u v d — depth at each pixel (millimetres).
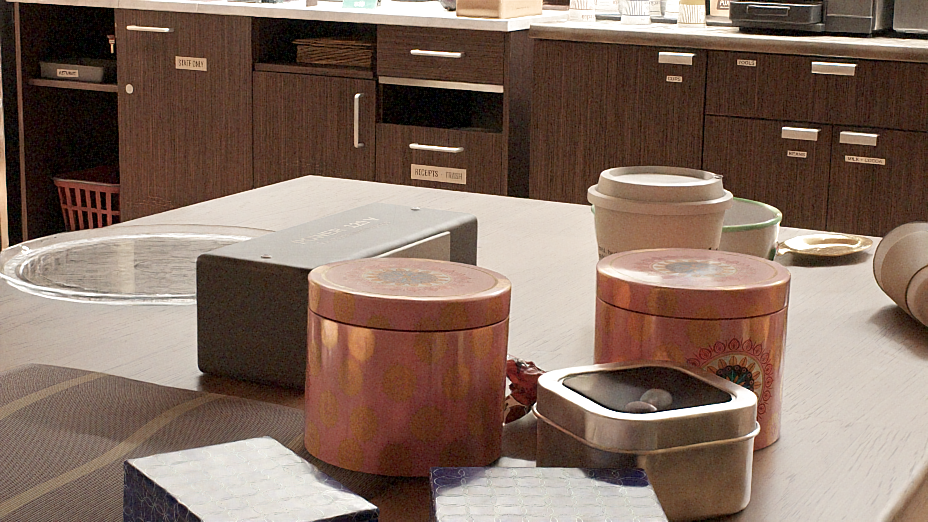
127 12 4970
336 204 1639
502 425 908
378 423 863
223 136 4891
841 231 4009
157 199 5045
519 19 4429
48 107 5329
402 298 851
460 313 858
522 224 1558
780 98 4019
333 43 4791
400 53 4570
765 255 1202
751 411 824
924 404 1023
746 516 832
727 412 813
